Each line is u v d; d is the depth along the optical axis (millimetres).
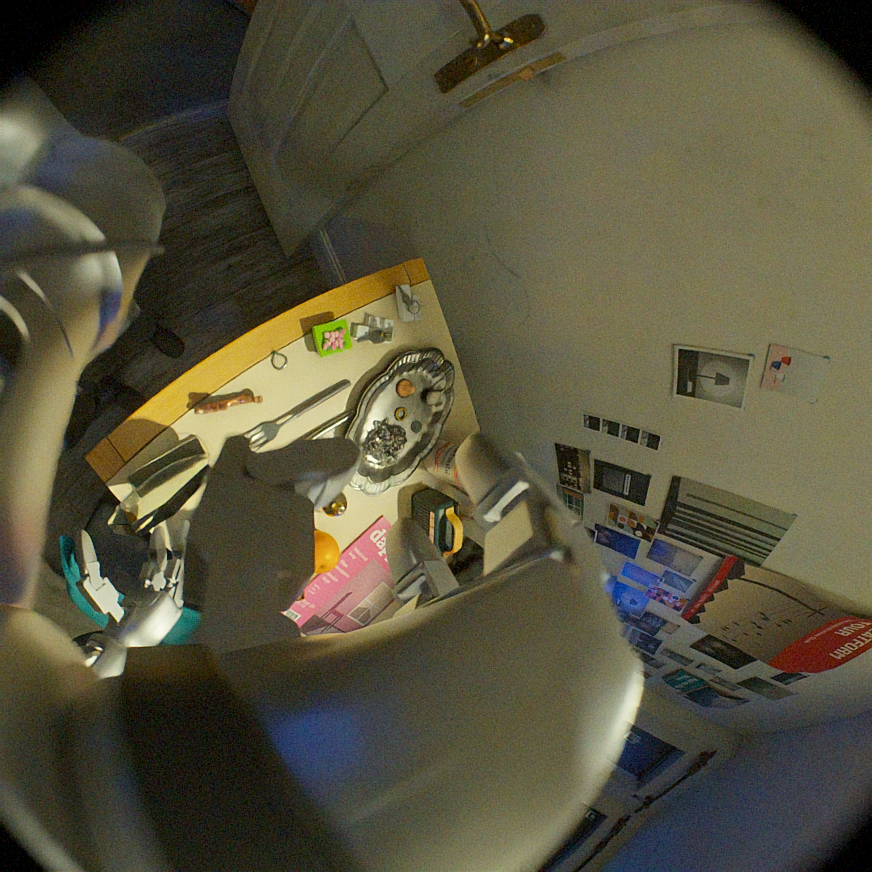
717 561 493
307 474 74
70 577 305
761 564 383
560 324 512
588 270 398
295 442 79
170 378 735
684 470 474
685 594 623
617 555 791
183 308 693
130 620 155
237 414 340
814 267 123
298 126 381
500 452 109
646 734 1098
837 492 202
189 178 506
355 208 646
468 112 294
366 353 441
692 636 682
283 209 659
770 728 438
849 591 185
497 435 895
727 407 338
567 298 464
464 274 590
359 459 106
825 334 152
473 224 481
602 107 181
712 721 809
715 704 707
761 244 169
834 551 219
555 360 576
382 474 515
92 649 109
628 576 796
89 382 413
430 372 524
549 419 696
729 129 96
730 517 421
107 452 226
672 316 340
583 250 379
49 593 433
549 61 124
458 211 478
